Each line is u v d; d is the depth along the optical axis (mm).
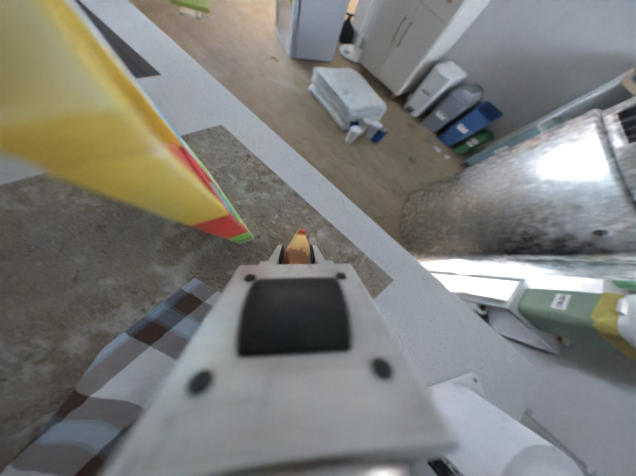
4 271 144
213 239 190
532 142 709
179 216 68
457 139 1647
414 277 240
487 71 1405
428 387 201
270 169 231
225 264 186
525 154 708
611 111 559
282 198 223
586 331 482
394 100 1752
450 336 229
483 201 788
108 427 133
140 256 169
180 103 226
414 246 1117
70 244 159
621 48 1019
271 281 70
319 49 1520
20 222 155
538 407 542
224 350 54
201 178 90
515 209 668
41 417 128
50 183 168
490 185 785
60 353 139
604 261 511
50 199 165
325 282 70
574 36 1082
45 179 168
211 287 176
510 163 747
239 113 245
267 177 227
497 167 793
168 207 58
